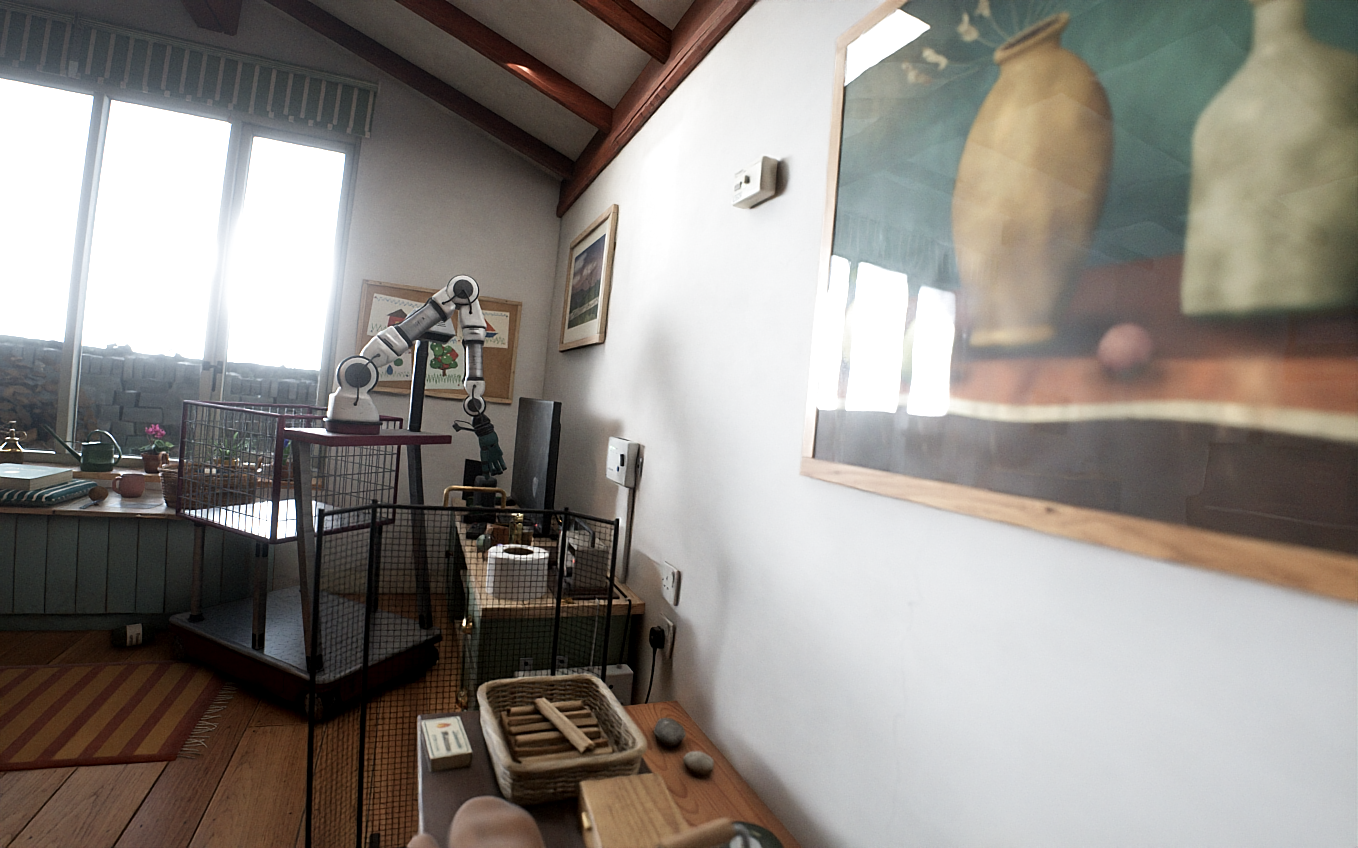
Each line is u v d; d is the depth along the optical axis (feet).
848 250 2.966
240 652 5.776
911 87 2.620
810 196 3.422
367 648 3.883
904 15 2.685
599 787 2.784
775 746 3.251
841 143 3.077
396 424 9.328
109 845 3.645
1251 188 1.423
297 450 5.593
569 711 3.679
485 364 9.800
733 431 4.031
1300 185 1.327
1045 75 1.998
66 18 7.118
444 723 3.381
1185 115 1.575
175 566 6.910
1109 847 1.645
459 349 9.618
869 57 2.906
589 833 2.565
